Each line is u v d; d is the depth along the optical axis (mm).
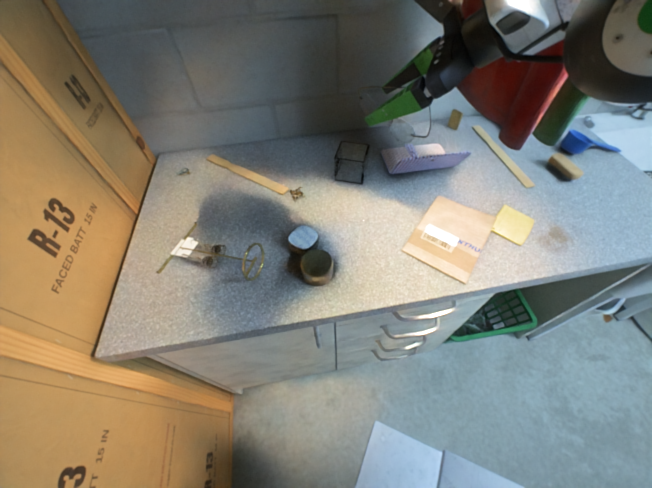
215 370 841
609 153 812
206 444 916
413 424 1161
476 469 458
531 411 1177
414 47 748
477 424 1155
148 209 713
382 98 850
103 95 672
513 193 719
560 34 269
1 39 428
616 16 170
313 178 770
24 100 461
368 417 1181
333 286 570
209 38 652
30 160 456
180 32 632
